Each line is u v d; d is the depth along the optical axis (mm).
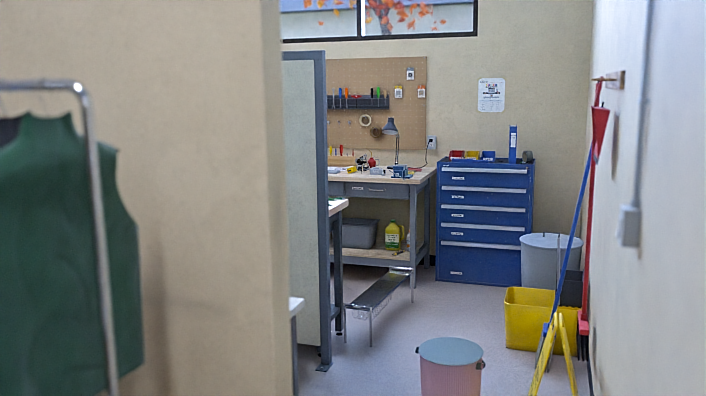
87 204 1431
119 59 1713
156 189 1750
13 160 1221
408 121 5242
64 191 1357
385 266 4867
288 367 1824
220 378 1795
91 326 1464
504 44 4902
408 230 5437
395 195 4724
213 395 1814
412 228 4728
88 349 1457
